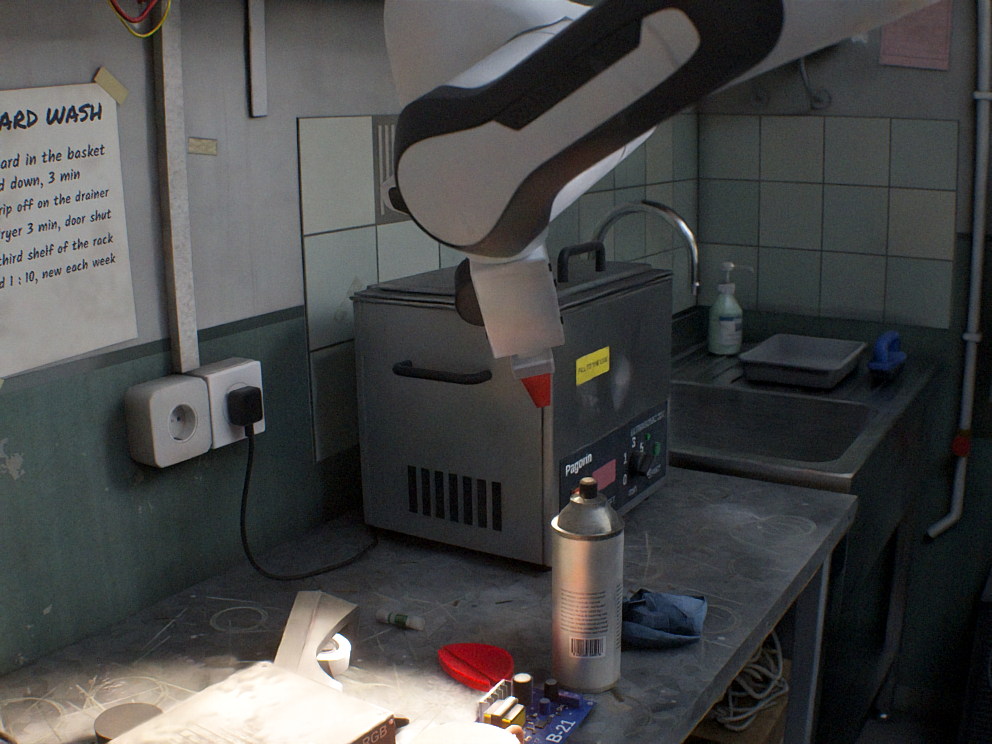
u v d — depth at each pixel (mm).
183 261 1141
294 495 1366
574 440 1229
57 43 980
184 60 1124
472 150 532
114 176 1062
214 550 1252
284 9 1244
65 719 926
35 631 1036
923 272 2174
